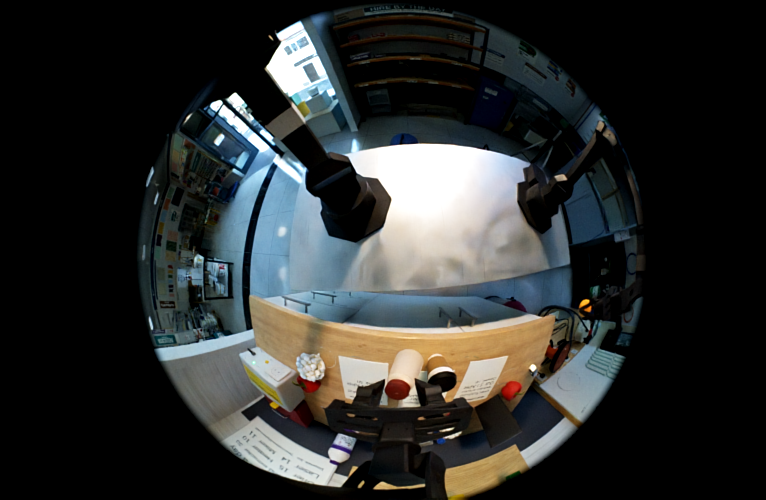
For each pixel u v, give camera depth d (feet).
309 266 1.203
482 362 0.908
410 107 5.051
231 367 0.617
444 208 1.133
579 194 1.788
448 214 1.123
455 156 1.188
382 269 1.126
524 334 0.884
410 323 1.540
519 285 3.523
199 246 7.608
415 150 1.242
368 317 1.674
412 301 2.815
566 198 0.547
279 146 5.066
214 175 4.711
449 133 4.522
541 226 0.961
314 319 1.194
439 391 0.342
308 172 0.605
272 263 4.628
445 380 0.644
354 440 0.628
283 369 0.983
